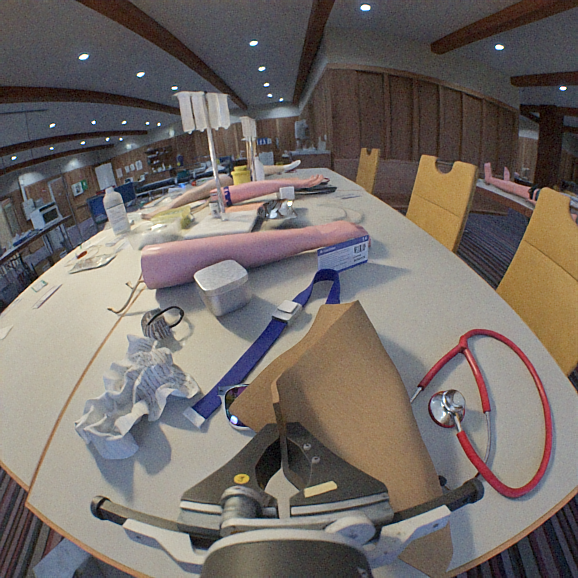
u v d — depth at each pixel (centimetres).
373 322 32.3
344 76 222.1
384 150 282.7
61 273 62.9
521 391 17.4
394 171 294.9
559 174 313.0
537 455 10.3
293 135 754.6
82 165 645.1
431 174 79.3
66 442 16.7
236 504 5.8
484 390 18.7
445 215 72.7
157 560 8.5
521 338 23.9
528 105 227.6
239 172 112.3
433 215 80.5
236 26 166.7
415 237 56.7
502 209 308.6
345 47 195.9
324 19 145.4
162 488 14.9
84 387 24.4
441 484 12.4
